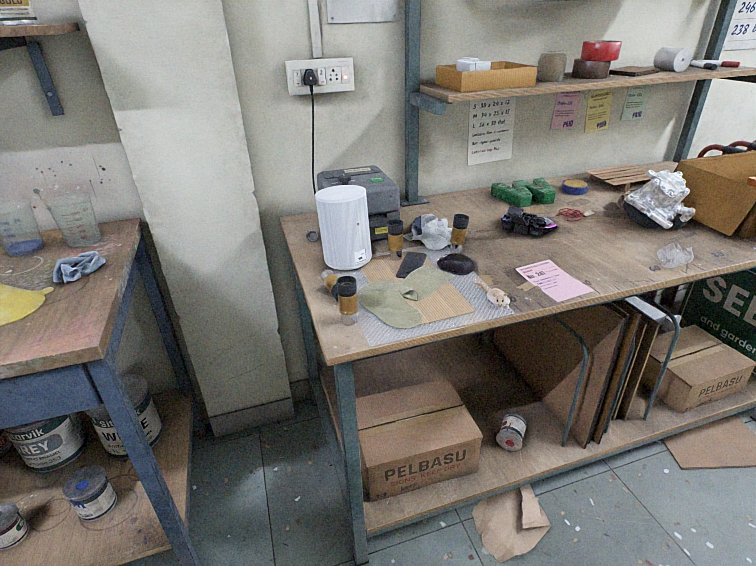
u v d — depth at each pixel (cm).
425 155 151.3
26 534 117.4
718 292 190.5
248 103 127.1
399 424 132.7
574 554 131.1
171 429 146.2
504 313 96.4
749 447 159.6
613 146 173.7
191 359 151.9
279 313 163.3
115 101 110.4
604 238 125.4
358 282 108.7
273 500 147.8
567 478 151.9
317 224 138.4
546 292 102.9
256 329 154.1
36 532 118.2
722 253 116.4
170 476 131.4
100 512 120.0
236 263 140.4
